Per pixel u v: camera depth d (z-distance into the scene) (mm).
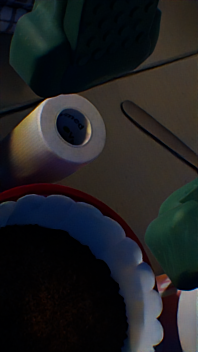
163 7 468
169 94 438
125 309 272
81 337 244
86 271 260
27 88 363
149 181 398
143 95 421
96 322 252
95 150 286
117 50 110
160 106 428
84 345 245
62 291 245
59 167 282
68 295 246
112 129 394
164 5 470
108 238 264
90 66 107
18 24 104
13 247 243
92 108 293
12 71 360
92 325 250
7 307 230
